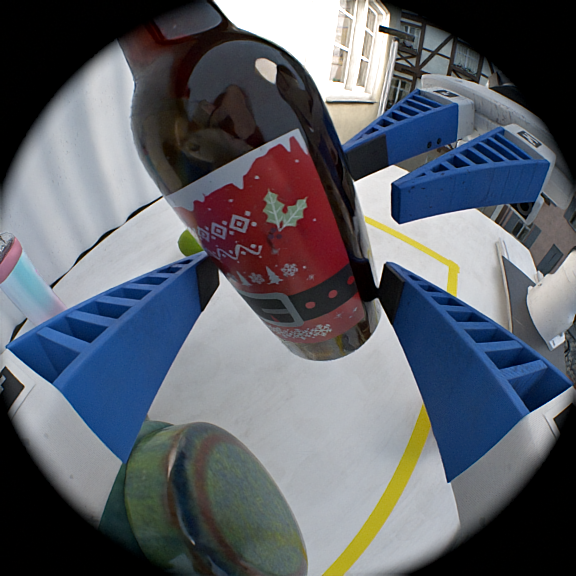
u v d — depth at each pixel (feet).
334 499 0.618
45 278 0.998
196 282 0.267
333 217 0.207
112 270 1.180
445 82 0.267
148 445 0.253
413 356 0.217
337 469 0.698
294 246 0.207
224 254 0.221
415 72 15.296
